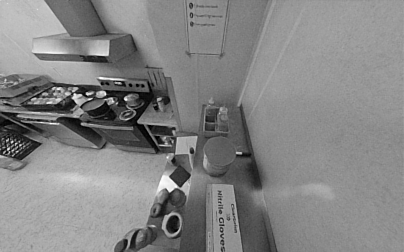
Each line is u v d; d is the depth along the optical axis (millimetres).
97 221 1356
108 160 1896
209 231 323
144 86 1480
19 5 1040
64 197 1527
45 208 1443
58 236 1267
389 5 147
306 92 263
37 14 1078
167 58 674
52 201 1495
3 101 1423
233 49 600
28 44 1310
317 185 220
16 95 1385
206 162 420
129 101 1389
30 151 2000
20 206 1457
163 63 699
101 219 1369
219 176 479
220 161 372
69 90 1563
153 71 1346
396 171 131
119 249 390
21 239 1250
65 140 1887
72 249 1199
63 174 1736
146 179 1687
